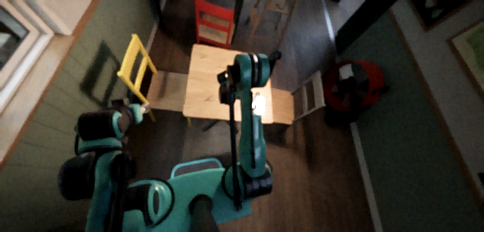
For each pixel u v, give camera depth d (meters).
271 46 2.700
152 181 0.539
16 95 0.785
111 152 0.311
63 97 0.992
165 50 2.218
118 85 1.556
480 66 1.308
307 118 2.317
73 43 0.956
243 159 0.496
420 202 1.568
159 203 0.516
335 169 2.114
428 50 1.653
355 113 2.207
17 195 0.807
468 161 1.318
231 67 0.433
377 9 2.405
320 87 1.405
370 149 2.103
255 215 1.708
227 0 2.887
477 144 1.285
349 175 2.126
